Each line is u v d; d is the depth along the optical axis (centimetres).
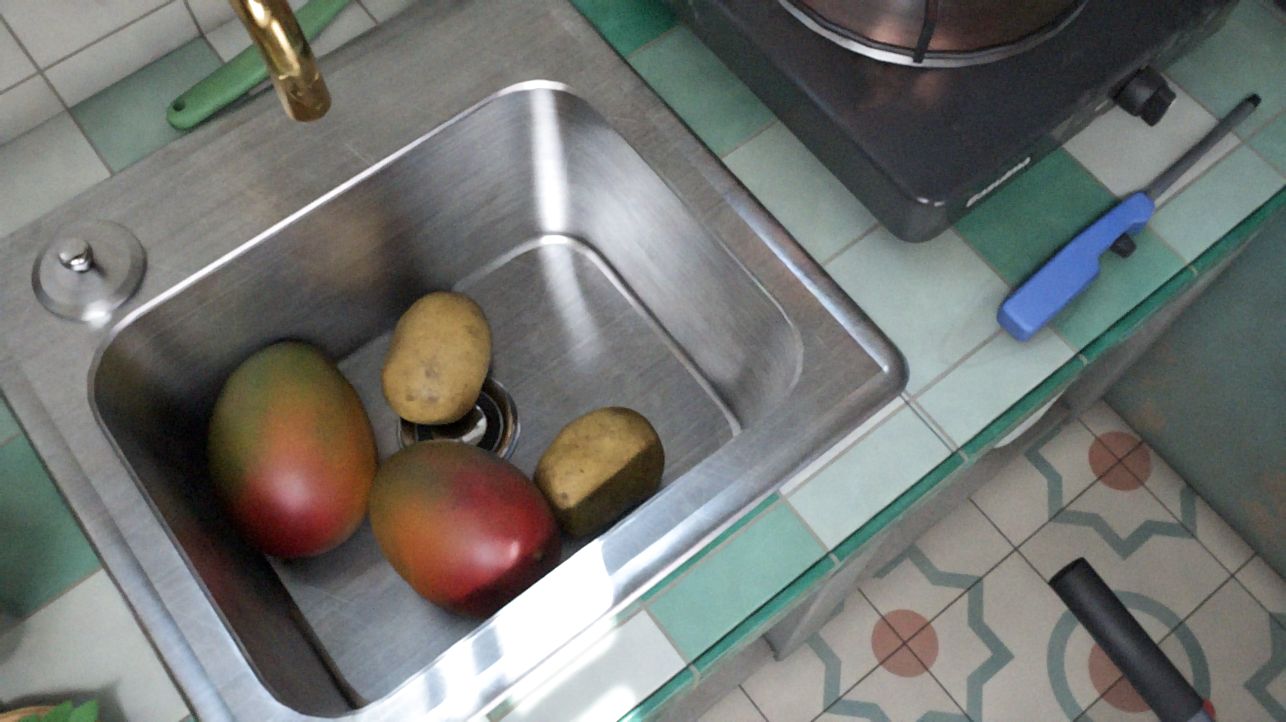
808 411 68.1
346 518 76.5
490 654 62.2
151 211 73.1
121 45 75.3
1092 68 70.6
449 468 73.3
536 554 72.3
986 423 68.2
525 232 91.1
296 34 51.5
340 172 74.5
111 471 66.1
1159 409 153.0
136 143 75.5
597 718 61.1
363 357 88.0
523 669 61.7
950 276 72.1
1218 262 76.8
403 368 81.4
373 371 87.6
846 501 66.1
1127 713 144.8
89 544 64.6
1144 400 154.6
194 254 71.9
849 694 145.4
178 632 62.4
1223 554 153.2
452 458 74.1
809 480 66.6
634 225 82.6
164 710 61.1
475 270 90.6
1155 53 71.6
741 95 77.5
